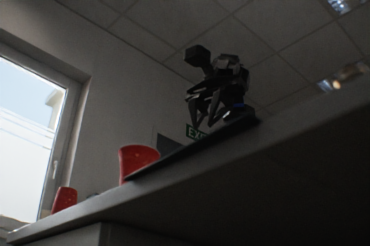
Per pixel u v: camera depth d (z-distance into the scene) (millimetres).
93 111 2489
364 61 3055
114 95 2687
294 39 2889
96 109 2515
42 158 2212
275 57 3089
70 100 2511
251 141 360
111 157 2452
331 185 425
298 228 591
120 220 570
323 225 578
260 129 357
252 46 2988
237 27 2812
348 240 683
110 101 2637
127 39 2962
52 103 3439
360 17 2620
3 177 1972
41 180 2149
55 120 3203
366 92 280
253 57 3104
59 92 3281
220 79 782
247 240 661
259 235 628
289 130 329
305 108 324
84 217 568
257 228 588
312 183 419
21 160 2099
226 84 767
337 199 468
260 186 428
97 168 2335
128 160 627
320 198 464
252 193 448
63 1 2602
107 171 2384
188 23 2796
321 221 557
